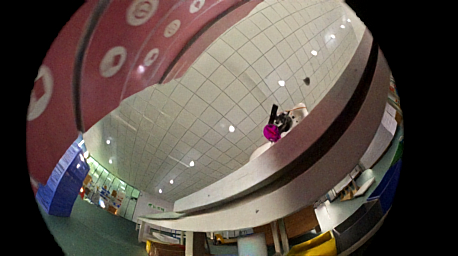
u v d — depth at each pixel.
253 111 3.243
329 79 1.936
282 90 2.709
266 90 2.772
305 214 0.894
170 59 0.183
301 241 0.572
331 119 0.083
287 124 0.363
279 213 0.102
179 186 6.381
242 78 2.573
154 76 0.182
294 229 0.848
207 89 2.784
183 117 3.317
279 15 0.934
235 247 1.698
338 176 0.055
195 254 0.167
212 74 2.505
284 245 0.427
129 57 0.061
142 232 1.166
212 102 3.047
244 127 3.633
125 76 0.080
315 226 0.600
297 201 0.092
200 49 0.286
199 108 3.153
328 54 1.196
